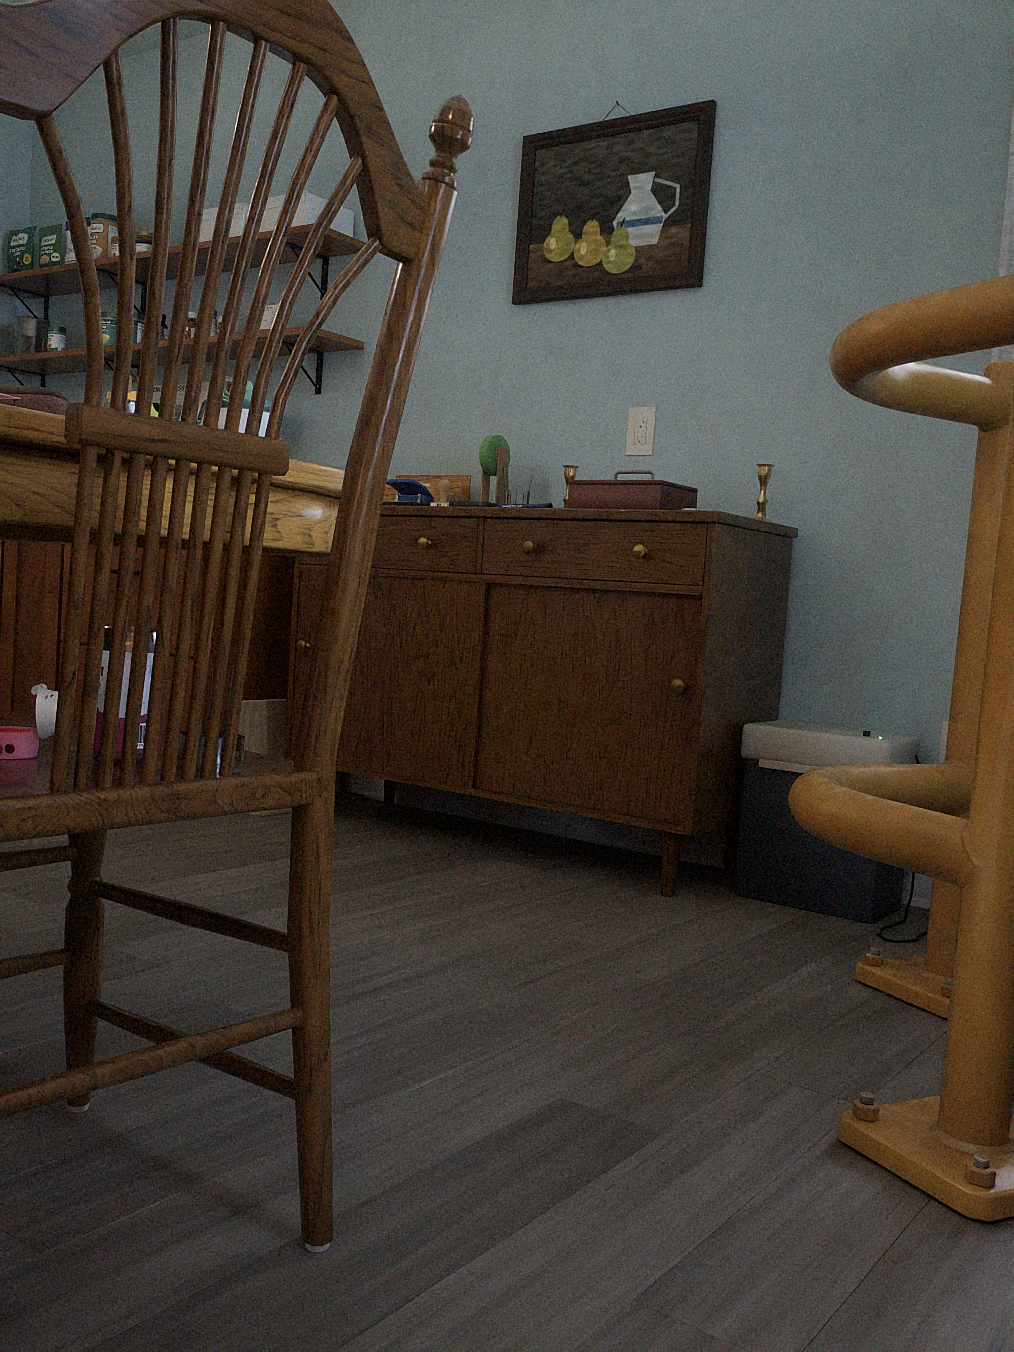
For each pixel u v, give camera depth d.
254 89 0.944
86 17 0.829
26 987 1.851
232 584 1.060
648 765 2.718
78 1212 1.214
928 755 2.782
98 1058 1.601
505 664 2.937
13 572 3.738
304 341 1.059
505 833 3.315
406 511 3.063
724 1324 1.098
